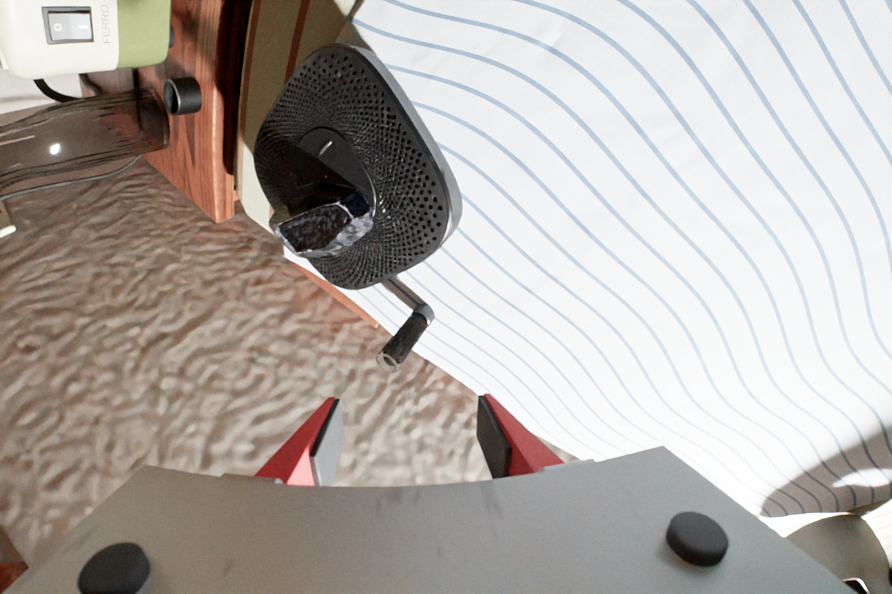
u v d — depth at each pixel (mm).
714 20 77
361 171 136
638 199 132
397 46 136
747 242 115
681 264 138
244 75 181
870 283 88
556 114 128
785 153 89
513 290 192
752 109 88
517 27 112
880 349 95
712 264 130
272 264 325
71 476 117
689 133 106
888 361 94
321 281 326
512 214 165
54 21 92
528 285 185
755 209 107
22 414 116
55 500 102
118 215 259
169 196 314
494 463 79
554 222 158
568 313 184
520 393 240
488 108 139
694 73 92
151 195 300
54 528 93
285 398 237
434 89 143
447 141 157
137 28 148
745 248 117
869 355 100
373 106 118
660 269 145
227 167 285
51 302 170
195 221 310
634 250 146
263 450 201
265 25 153
